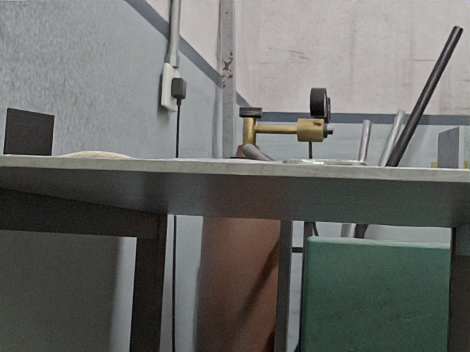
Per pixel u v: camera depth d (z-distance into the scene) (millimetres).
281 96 2510
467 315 1154
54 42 1050
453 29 2212
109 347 1289
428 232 2370
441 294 1337
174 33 1532
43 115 615
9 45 930
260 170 477
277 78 2519
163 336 1587
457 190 508
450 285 1175
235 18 2159
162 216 1274
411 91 2427
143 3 1399
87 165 500
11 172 560
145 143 1436
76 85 1125
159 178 542
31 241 1003
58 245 1083
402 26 2455
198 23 1776
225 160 579
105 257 1258
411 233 2380
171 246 1622
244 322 1461
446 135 591
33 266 1011
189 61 1711
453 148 577
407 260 1355
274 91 2516
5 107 926
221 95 2023
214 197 735
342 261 1378
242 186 575
